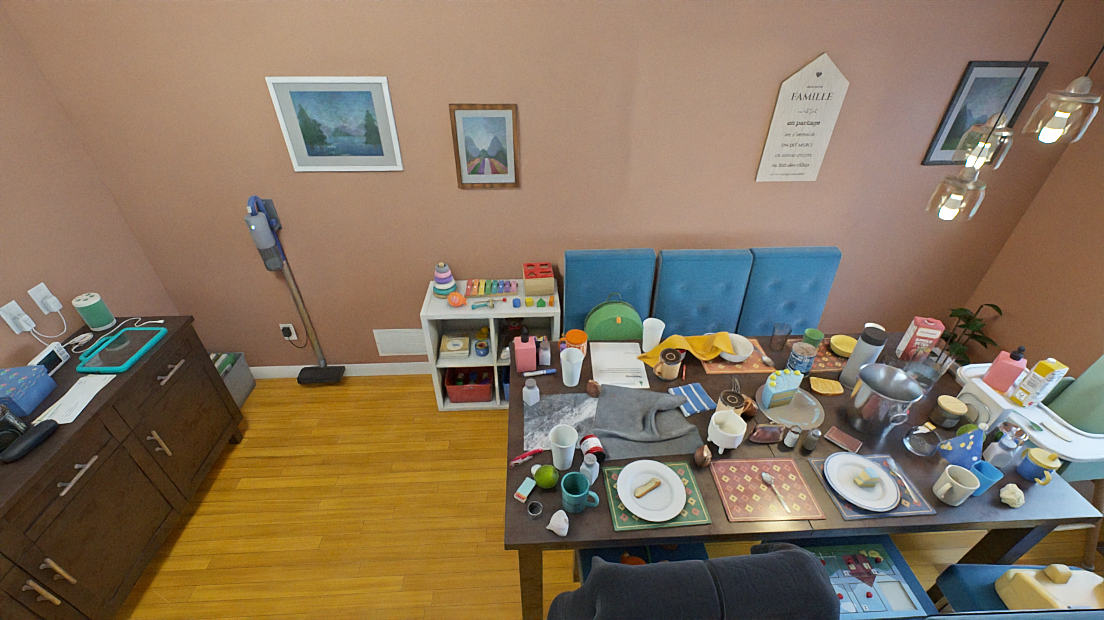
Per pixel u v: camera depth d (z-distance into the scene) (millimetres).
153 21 1805
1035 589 1325
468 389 2626
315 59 1908
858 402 1593
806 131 2167
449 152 2154
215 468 2352
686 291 2253
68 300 1973
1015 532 1526
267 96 1979
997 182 2385
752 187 2332
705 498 1413
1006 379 1763
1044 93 2138
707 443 1584
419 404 2721
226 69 1913
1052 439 1602
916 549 2039
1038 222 2432
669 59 1976
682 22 1899
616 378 1842
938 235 2551
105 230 2153
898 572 1488
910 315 2876
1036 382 1663
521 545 1299
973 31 1973
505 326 2587
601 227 2418
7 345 1739
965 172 1170
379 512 2163
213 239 2345
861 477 1435
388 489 2262
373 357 2850
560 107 2065
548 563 1978
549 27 1885
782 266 2218
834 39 1964
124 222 2255
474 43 1904
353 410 2679
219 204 2242
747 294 2305
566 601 1045
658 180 2285
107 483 1673
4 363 1728
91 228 2084
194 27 1823
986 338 2532
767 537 1344
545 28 1886
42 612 1436
